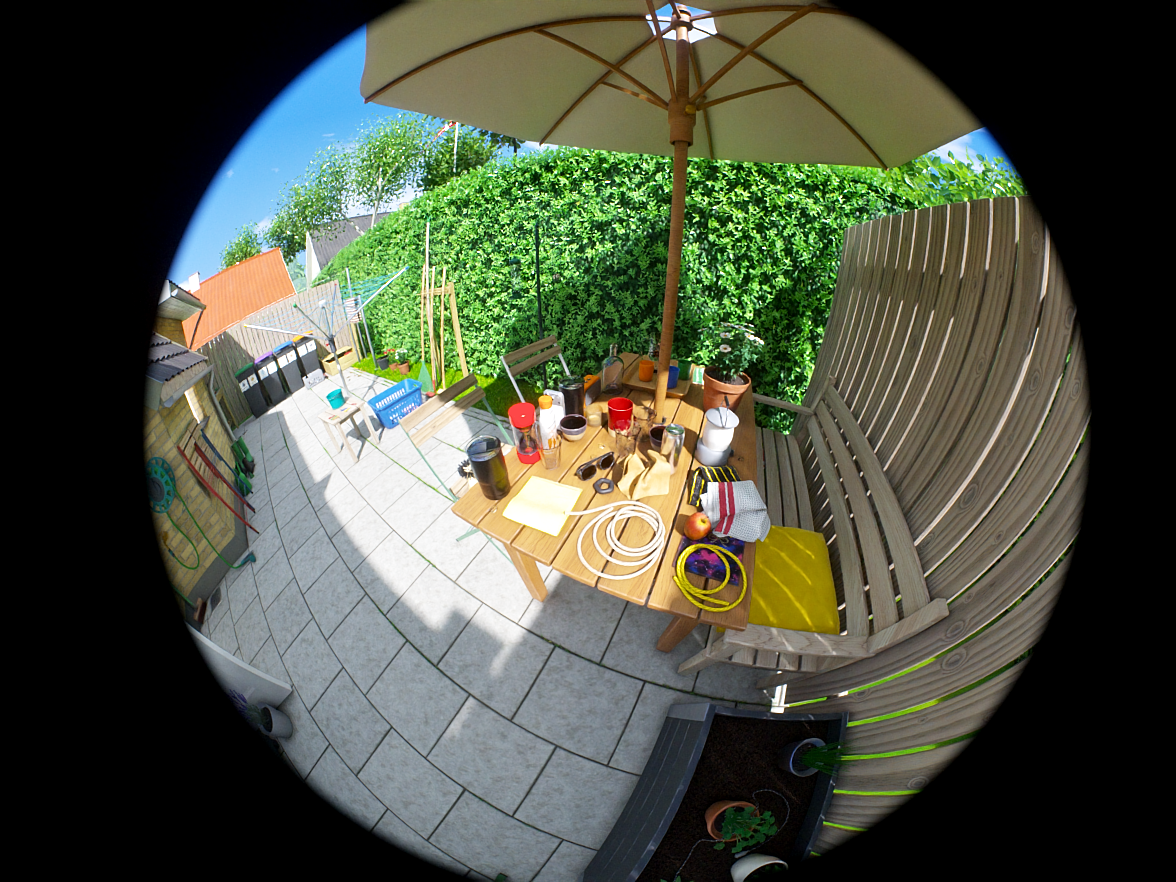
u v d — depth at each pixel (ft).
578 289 6.794
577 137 2.979
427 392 8.608
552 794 1.206
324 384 9.940
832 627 1.679
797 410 4.405
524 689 2.420
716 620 1.438
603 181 4.895
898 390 2.113
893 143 0.901
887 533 1.668
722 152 3.180
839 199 3.201
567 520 2.107
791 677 1.838
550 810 0.992
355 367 11.564
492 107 1.661
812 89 0.988
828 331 4.507
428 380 8.700
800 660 1.701
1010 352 0.516
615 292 6.489
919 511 1.443
